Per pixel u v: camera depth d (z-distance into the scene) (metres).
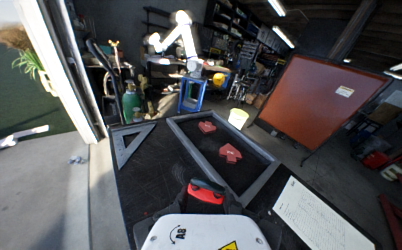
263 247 0.068
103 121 1.374
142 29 2.020
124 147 0.363
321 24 1.370
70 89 0.879
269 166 0.406
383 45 2.082
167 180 0.315
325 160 2.032
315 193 0.370
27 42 1.297
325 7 1.694
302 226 0.273
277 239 0.086
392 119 2.562
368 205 1.321
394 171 1.845
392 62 2.488
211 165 0.390
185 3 2.128
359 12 1.061
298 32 3.327
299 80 1.619
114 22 1.734
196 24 2.498
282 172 0.426
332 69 1.299
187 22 1.337
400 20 1.261
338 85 1.293
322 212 0.314
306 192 0.367
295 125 1.817
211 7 2.273
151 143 0.414
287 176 0.414
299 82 1.625
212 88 2.909
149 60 1.942
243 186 0.347
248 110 3.281
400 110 2.516
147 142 0.414
